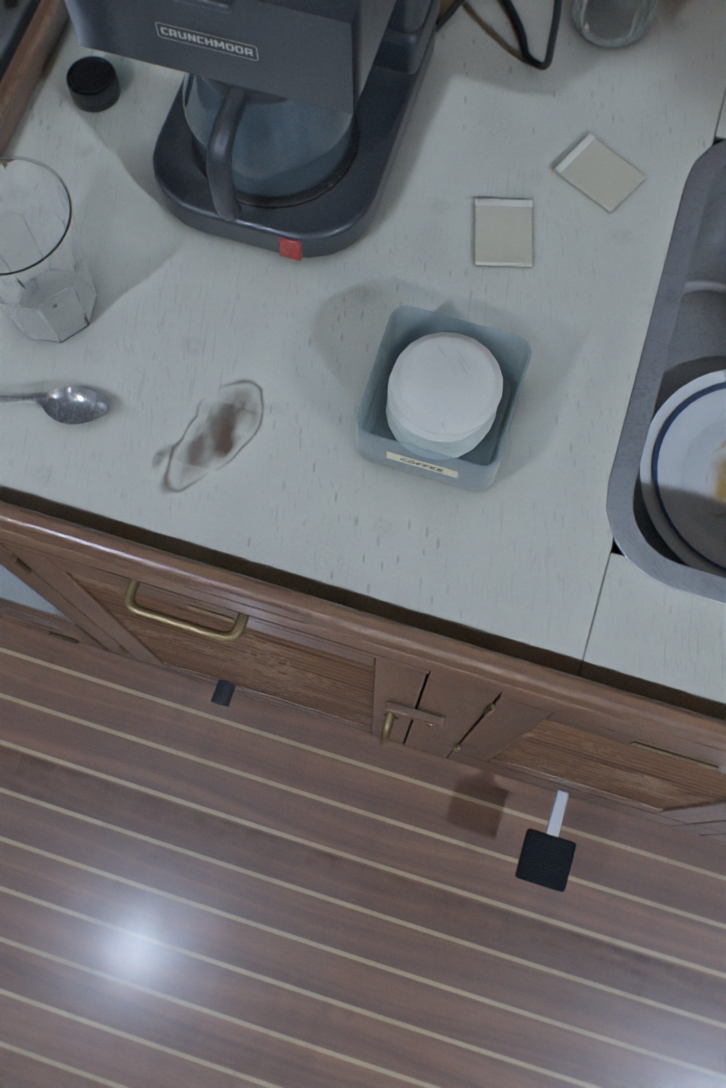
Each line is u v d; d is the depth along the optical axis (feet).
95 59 2.612
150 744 5.127
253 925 4.892
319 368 2.442
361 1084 4.703
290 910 4.909
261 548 2.324
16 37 2.881
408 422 2.261
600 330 2.464
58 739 5.137
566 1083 4.698
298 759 5.103
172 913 4.909
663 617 2.275
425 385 2.221
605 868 4.953
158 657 4.620
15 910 4.919
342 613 2.189
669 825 4.631
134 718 5.163
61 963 4.853
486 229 2.525
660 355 2.441
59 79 2.670
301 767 5.092
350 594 2.294
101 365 2.448
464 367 2.232
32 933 4.890
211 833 5.007
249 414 2.412
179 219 2.517
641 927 4.879
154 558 2.224
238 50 1.876
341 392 2.425
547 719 3.012
